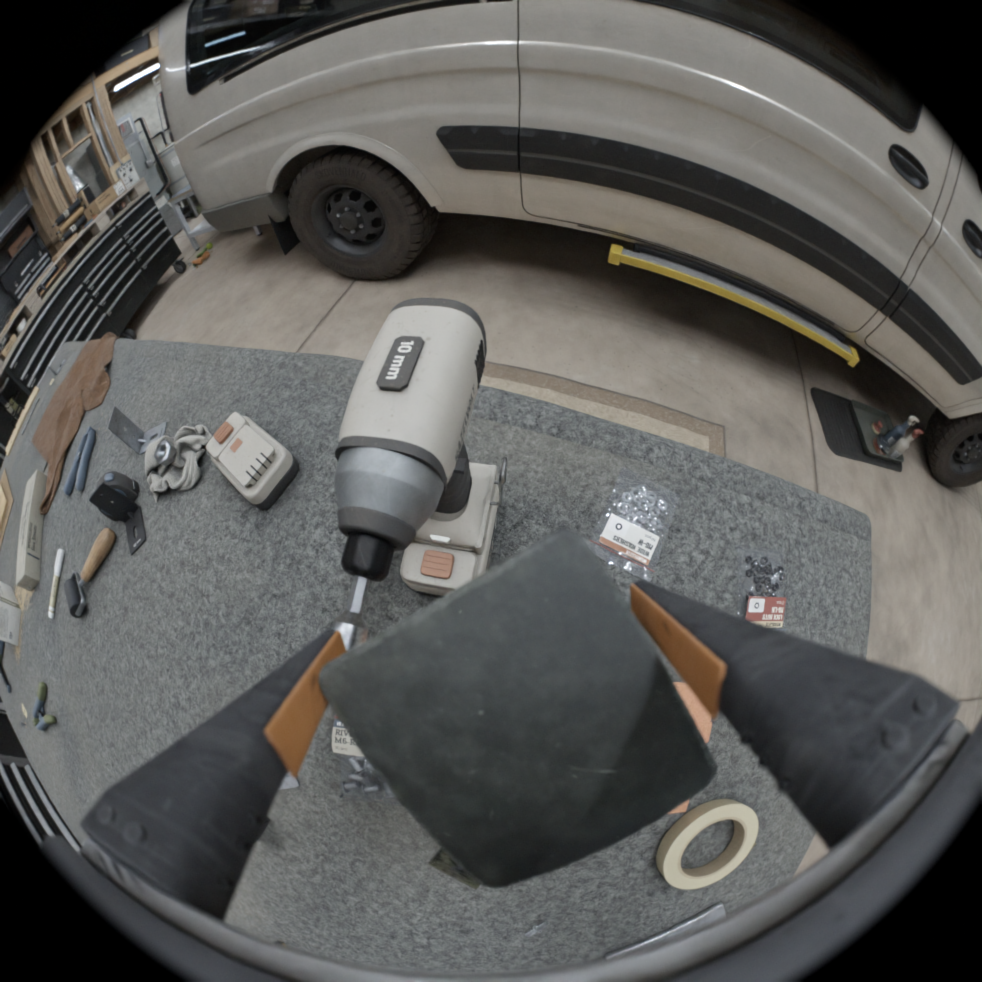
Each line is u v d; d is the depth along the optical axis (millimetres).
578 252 1839
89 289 1243
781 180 659
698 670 63
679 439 1334
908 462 1264
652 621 87
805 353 1550
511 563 81
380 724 75
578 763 71
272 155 1045
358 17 439
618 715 73
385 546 169
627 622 77
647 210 1024
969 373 590
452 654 78
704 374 1468
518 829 68
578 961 169
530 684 76
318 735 308
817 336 1081
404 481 165
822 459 1289
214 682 324
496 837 68
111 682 305
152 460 411
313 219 1447
